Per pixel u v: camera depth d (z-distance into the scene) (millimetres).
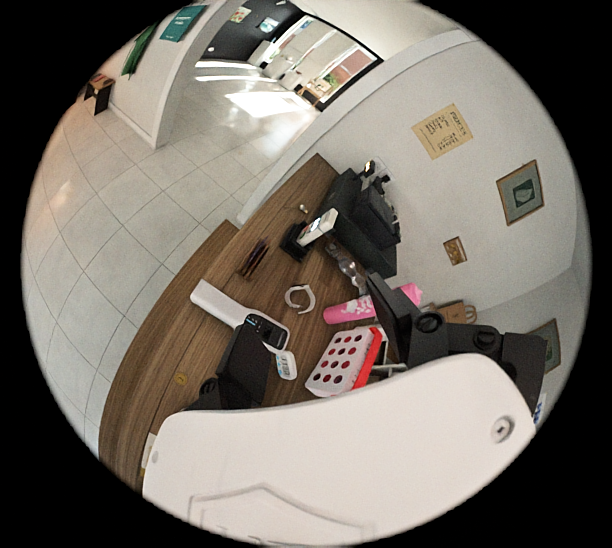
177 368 266
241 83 2521
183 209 1244
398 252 1267
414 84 492
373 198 607
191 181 1351
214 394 60
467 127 521
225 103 1988
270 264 495
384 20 737
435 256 1167
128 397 255
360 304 457
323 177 859
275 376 388
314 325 516
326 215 484
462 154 639
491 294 1166
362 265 782
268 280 474
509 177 537
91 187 688
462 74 312
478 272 1090
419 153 750
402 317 59
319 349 496
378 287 80
